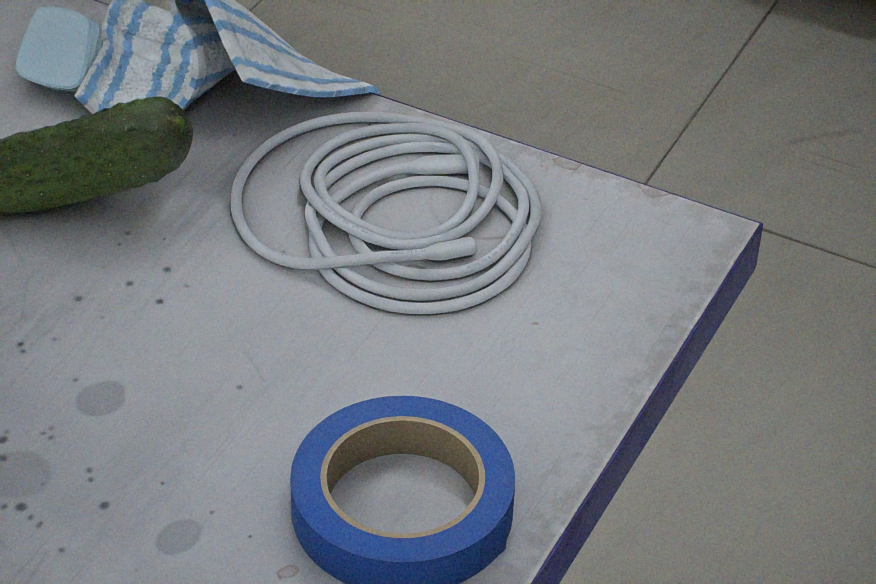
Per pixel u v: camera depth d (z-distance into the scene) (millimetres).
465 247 1162
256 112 1268
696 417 2140
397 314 1133
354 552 972
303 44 2624
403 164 1216
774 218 2383
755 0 2717
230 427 1067
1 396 1080
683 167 2451
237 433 1063
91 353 1106
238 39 1192
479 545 983
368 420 1037
